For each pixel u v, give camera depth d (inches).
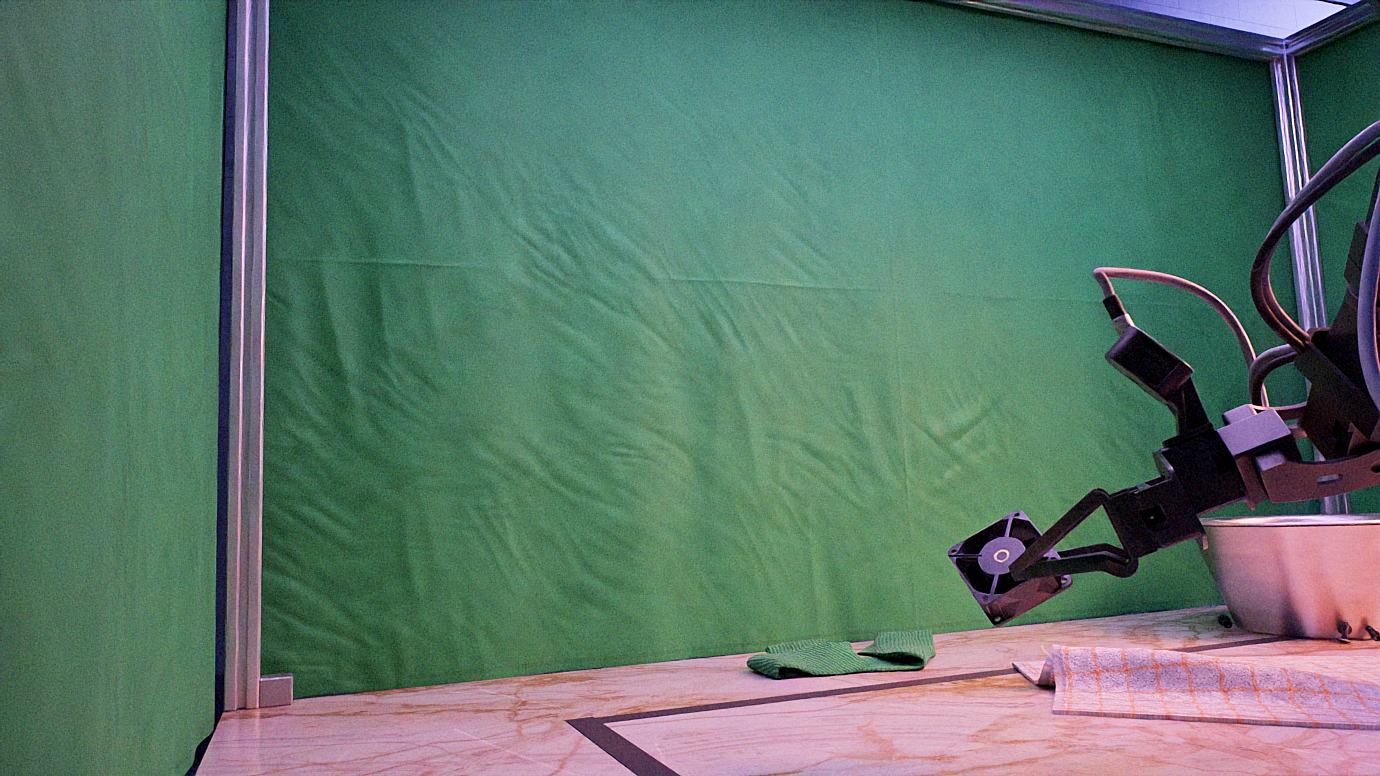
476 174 42.80
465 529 40.66
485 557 40.81
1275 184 62.37
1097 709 29.84
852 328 49.12
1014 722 29.19
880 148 50.94
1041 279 54.13
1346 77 59.66
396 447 40.14
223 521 144.40
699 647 44.09
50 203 12.22
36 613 11.70
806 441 47.55
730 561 44.99
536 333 43.09
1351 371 21.20
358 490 39.54
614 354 44.09
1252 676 30.41
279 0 40.86
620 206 45.10
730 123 47.85
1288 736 26.37
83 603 13.52
